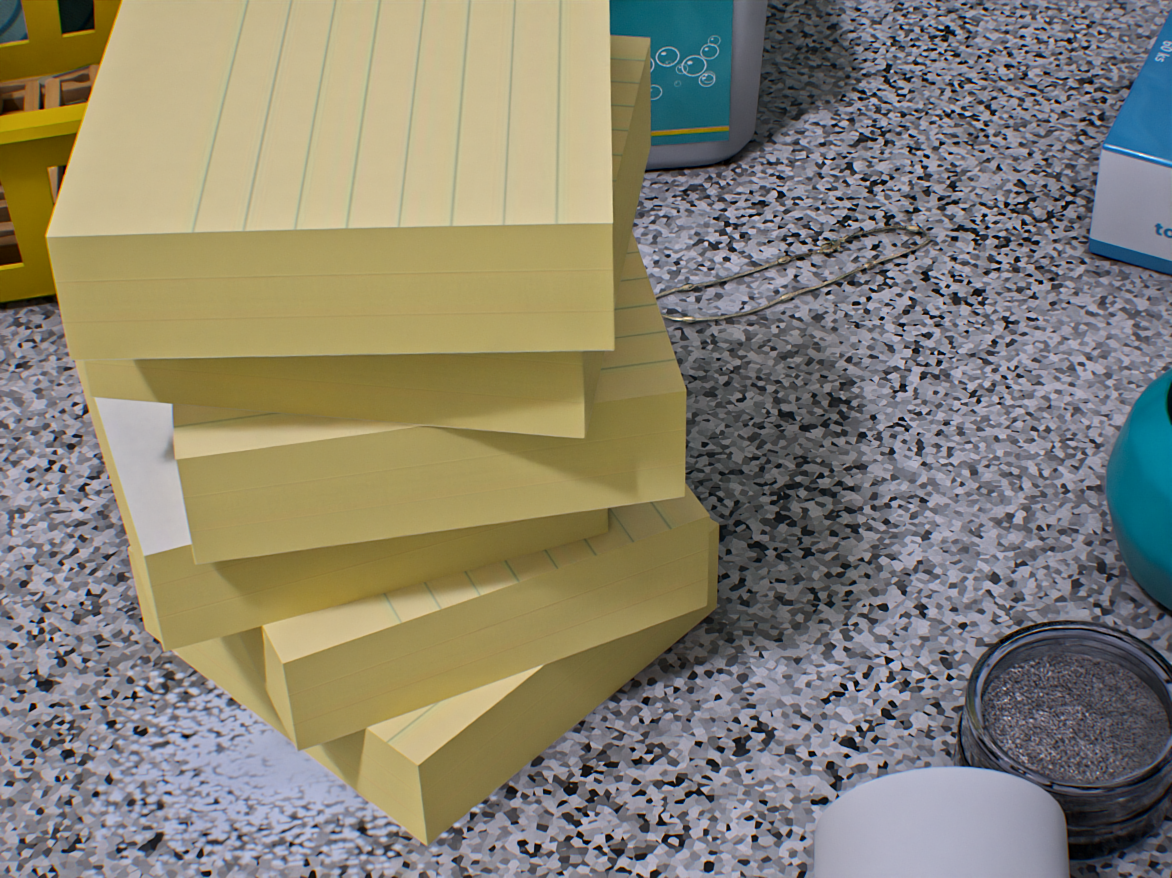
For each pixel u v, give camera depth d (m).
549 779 0.522
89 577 0.573
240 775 0.523
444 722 0.497
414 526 0.459
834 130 0.722
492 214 0.397
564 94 0.426
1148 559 0.537
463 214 0.397
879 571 0.572
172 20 0.450
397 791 0.502
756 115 0.729
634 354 0.457
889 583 0.568
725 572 0.572
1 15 0.830
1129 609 0.560
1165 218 0.650
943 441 0.608
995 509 0.588
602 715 0.536
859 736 0.530
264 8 0.453
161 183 0.406
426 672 0.494
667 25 0.663
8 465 0.605
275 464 0.441
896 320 0.648
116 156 0.413
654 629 0.543
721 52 0.672
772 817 0.512
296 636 0.478
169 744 0.530
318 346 0.412
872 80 0.744
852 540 0.580
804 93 0.739
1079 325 0.646
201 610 0.471
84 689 0.543
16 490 0.598
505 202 0.399
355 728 0.495
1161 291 0.657
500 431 0.440
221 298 0.404
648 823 0.511
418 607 0.484
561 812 0.514
